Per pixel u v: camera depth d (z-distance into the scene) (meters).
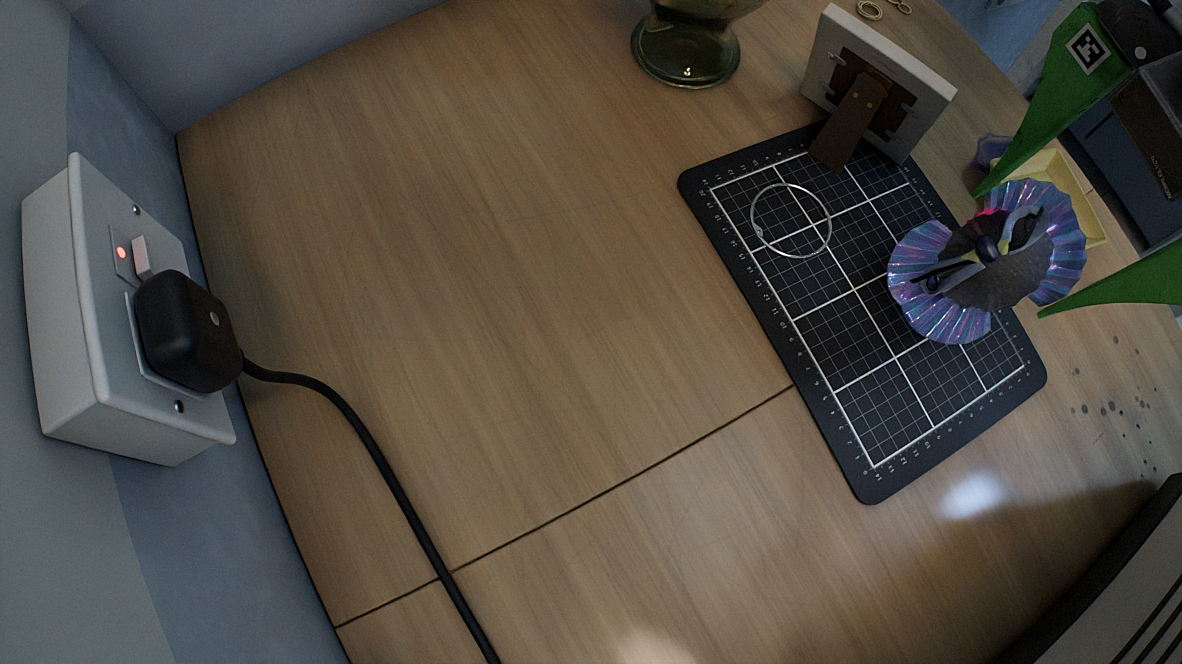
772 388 0.346
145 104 0.358
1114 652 0.212
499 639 0.302
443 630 0.302
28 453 0.144
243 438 0.319
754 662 0.300
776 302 0.359
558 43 0.421
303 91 0.406
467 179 0.383
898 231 0.377
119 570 0.164
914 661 0.299
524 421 0.338
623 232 0.374
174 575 0.194
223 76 0.383
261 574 0.262
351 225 0.372
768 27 0.433
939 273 0.316
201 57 0.358
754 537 0.321
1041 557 0.316
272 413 0.335
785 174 0.387
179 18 0.320
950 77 0.427
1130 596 0.241
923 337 0.355
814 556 0.318
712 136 0.398
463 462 0.330
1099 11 0.183
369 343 0.349
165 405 0.186
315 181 0.382
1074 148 1.475
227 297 0.356
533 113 0.400
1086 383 0.351
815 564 0.316
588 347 0.351
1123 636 0.217
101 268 0.175
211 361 0.196
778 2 0.443
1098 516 0.323
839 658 0.300
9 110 0.183
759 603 0.310
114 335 0.169
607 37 0.424
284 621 0.258
